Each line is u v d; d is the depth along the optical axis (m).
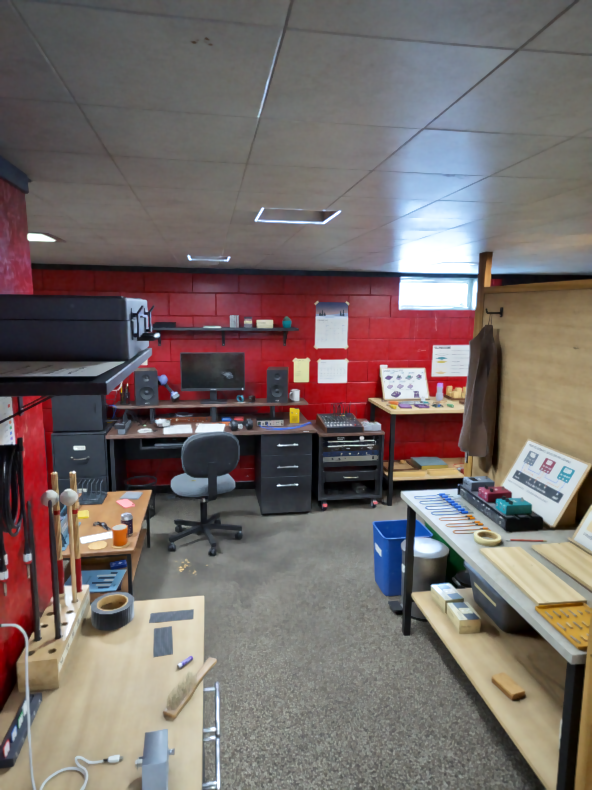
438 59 0.714
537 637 2.415
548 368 2.557
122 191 1.551
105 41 0.677
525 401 2.744
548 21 0.623
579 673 1.496
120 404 4.368
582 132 1.011
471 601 2.695
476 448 2.982
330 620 2.924
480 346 2.900
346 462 4.428
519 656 2.263
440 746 2.110
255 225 2.156
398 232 2.317
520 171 1.288
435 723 2.223
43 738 1.076
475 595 2.674
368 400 5.039
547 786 1.684
